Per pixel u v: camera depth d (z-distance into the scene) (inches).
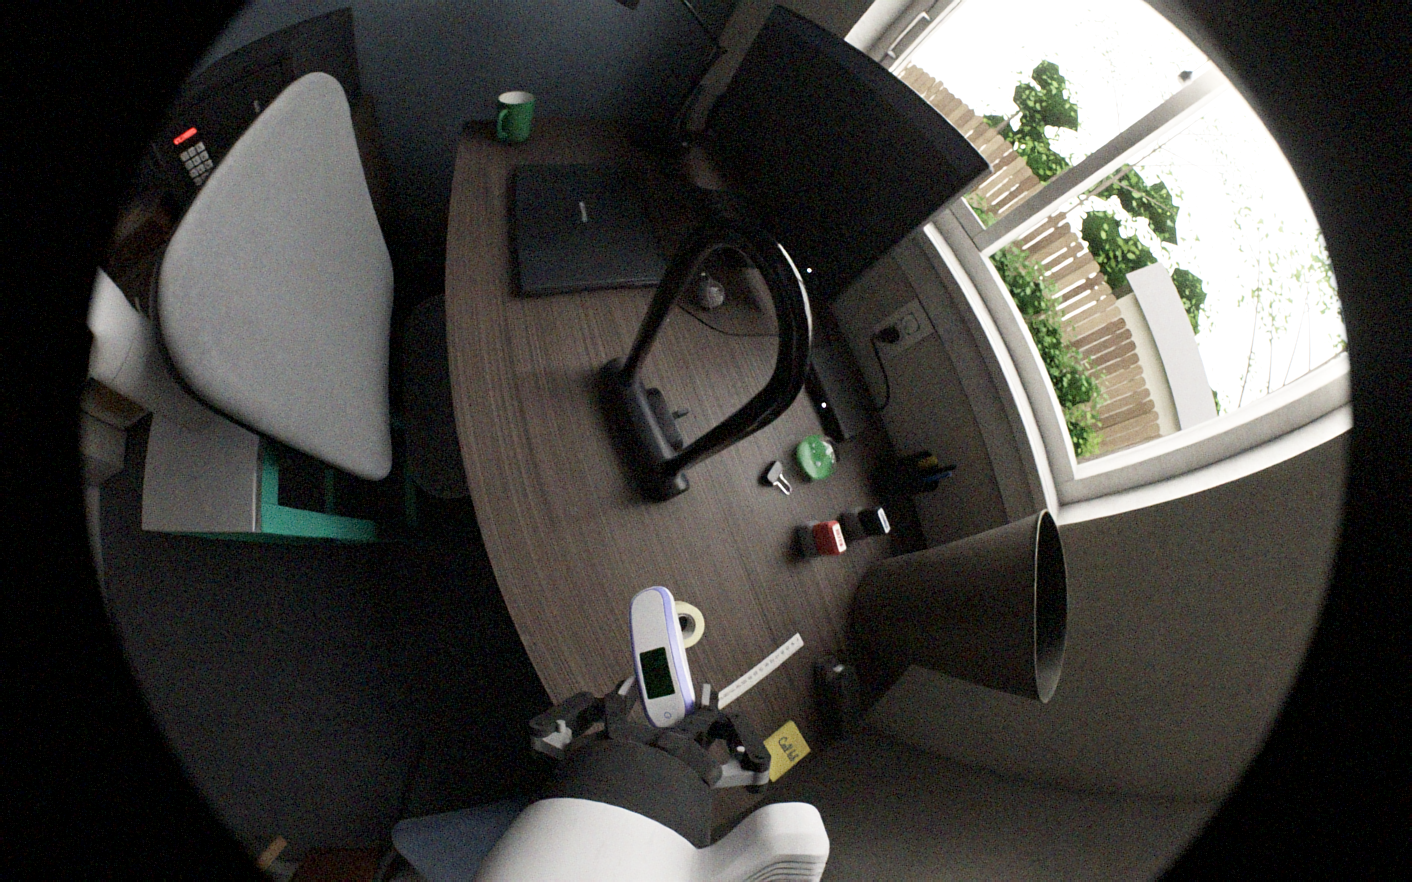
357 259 11.27
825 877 13.11
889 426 25.03
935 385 20.83
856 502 21.54
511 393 14.52
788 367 6.77
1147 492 9.75
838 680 14.77
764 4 17.81
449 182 29.55
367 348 13.35
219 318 2.54
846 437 21.23
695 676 13.95
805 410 21.95
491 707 27.04
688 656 14.18
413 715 21.83
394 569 27.45
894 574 17.42
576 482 14.72
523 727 27.68
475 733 24.66
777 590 17.21
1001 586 10.65
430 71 15.03
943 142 10.35
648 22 20.34
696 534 16.38
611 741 4.14
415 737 20.61
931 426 21.82
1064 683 12.67
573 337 16.71
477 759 23.16
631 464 16.10
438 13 9.63
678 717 7.37
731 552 16.84
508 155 18.28
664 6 18.74
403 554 28.58
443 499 32.94
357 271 11.47
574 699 6.54
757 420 8.20
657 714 7.52
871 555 20.80
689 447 11.92
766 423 8.24
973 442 19.17
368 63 9.61
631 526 15.18
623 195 20.26
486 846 10.04
